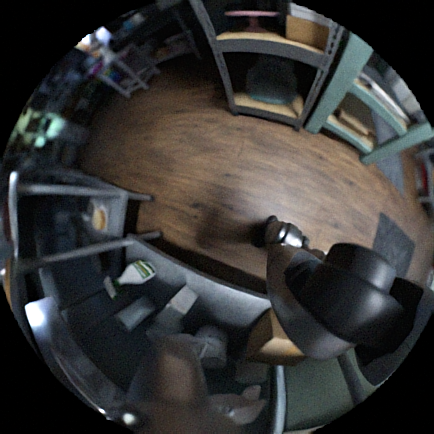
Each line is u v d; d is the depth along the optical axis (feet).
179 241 2.798
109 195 1.655
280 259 0.692
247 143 2.331
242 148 2.362
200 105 2.483
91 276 2.222
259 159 2.307
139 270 1.559
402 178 1.105
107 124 3.542
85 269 2.261
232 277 2.580
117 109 3.370
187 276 1.703
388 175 1.382
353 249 0.224
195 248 2.720
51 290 0.825
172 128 2.688
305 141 2.043
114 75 2.424
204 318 1.708
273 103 1.765
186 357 0.170
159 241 2.933
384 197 1.531
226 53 2.089
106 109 3.718
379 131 1.227
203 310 1.696
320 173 2.036
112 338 1.168
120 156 3.199
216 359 1.089
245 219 2.449
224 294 1.599
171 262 1.747
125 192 1.956
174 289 1.781
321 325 0.185
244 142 2.342
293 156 2.144
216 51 0.690
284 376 1.176
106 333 1.179
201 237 2.671
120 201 1.952
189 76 2.482
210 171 2.539
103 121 3.696
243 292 1.550
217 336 1.445
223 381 1.126
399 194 1.260
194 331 1.789
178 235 2.793
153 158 2.853
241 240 2.491
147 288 1.934
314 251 1.504
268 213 2.345
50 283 0.917
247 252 2.479
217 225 2.578
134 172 3.034
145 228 3.018
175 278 1.756
